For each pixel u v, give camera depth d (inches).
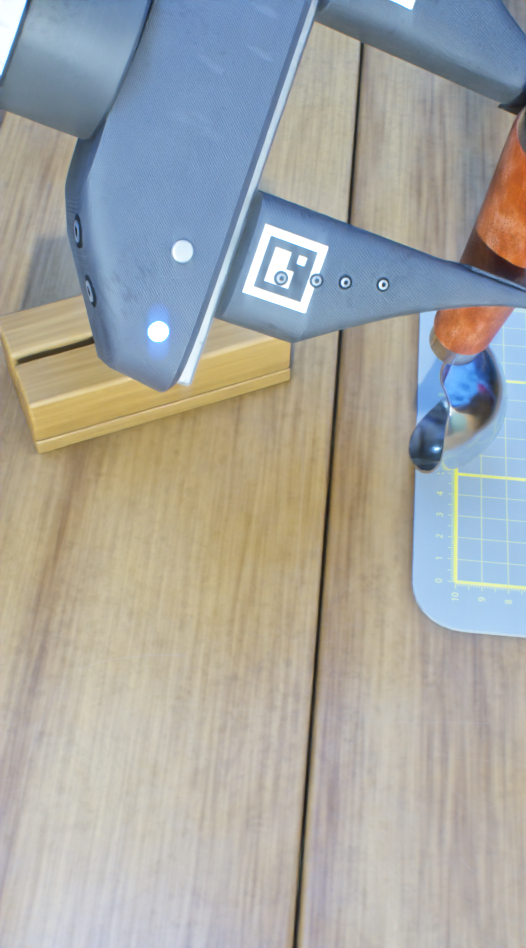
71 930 15.94
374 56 25.68
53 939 15.88
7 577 18.78
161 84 11.61
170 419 20.46
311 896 16.23
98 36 11.08
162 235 11.98
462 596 18.62
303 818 17.96
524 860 16.53
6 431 20.28
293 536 19.25
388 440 20.29
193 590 18.70
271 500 19.61
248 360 20.06
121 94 11.58
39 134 24.22
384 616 18.51
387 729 17.52
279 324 12.81
